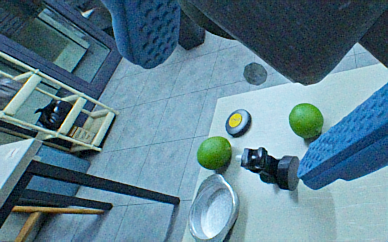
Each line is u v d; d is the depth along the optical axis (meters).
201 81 1.859
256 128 0.495
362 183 0.370
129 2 0.060
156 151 1.621
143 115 1.880
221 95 1.698
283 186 0.338
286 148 0.447
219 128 0.529
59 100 1.711
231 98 0.566
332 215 0.360
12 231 1.488
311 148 0.098
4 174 0.724
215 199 0.439
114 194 1.544
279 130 0.473
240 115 0.503
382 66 0.471
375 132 0.058
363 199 0.358
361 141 0.062
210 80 1.829
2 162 0.765
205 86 1.811
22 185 0.771
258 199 0.413
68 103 1.726
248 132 0.496
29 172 0.787
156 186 1.463
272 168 0.340
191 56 2.093
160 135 1.692
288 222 0.376
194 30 2.034
